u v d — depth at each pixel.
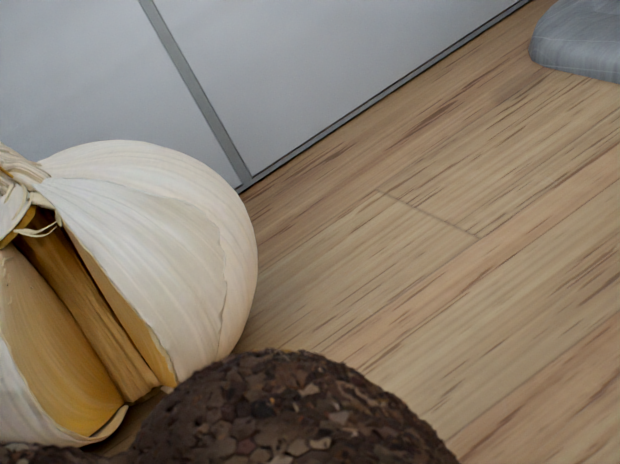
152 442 0.135
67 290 0.229
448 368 0.201
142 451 0.136
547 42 0.281
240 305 0.222
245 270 0.224
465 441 0.184
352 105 0.305
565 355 0.190
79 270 0.227
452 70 0.303
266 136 0.298
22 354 0.213
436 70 0.308
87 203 0.215
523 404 0.185
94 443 0.233
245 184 0.299
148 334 0.219
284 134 0.300
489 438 0.182
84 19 0.277
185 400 0.136
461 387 0.195
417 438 0.133
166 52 0.285
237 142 0.296
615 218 0.215
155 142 0.289
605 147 0.237
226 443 0.128
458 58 0.308
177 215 0.216
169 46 0.285
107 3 0.278
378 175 0.273
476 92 0.286
